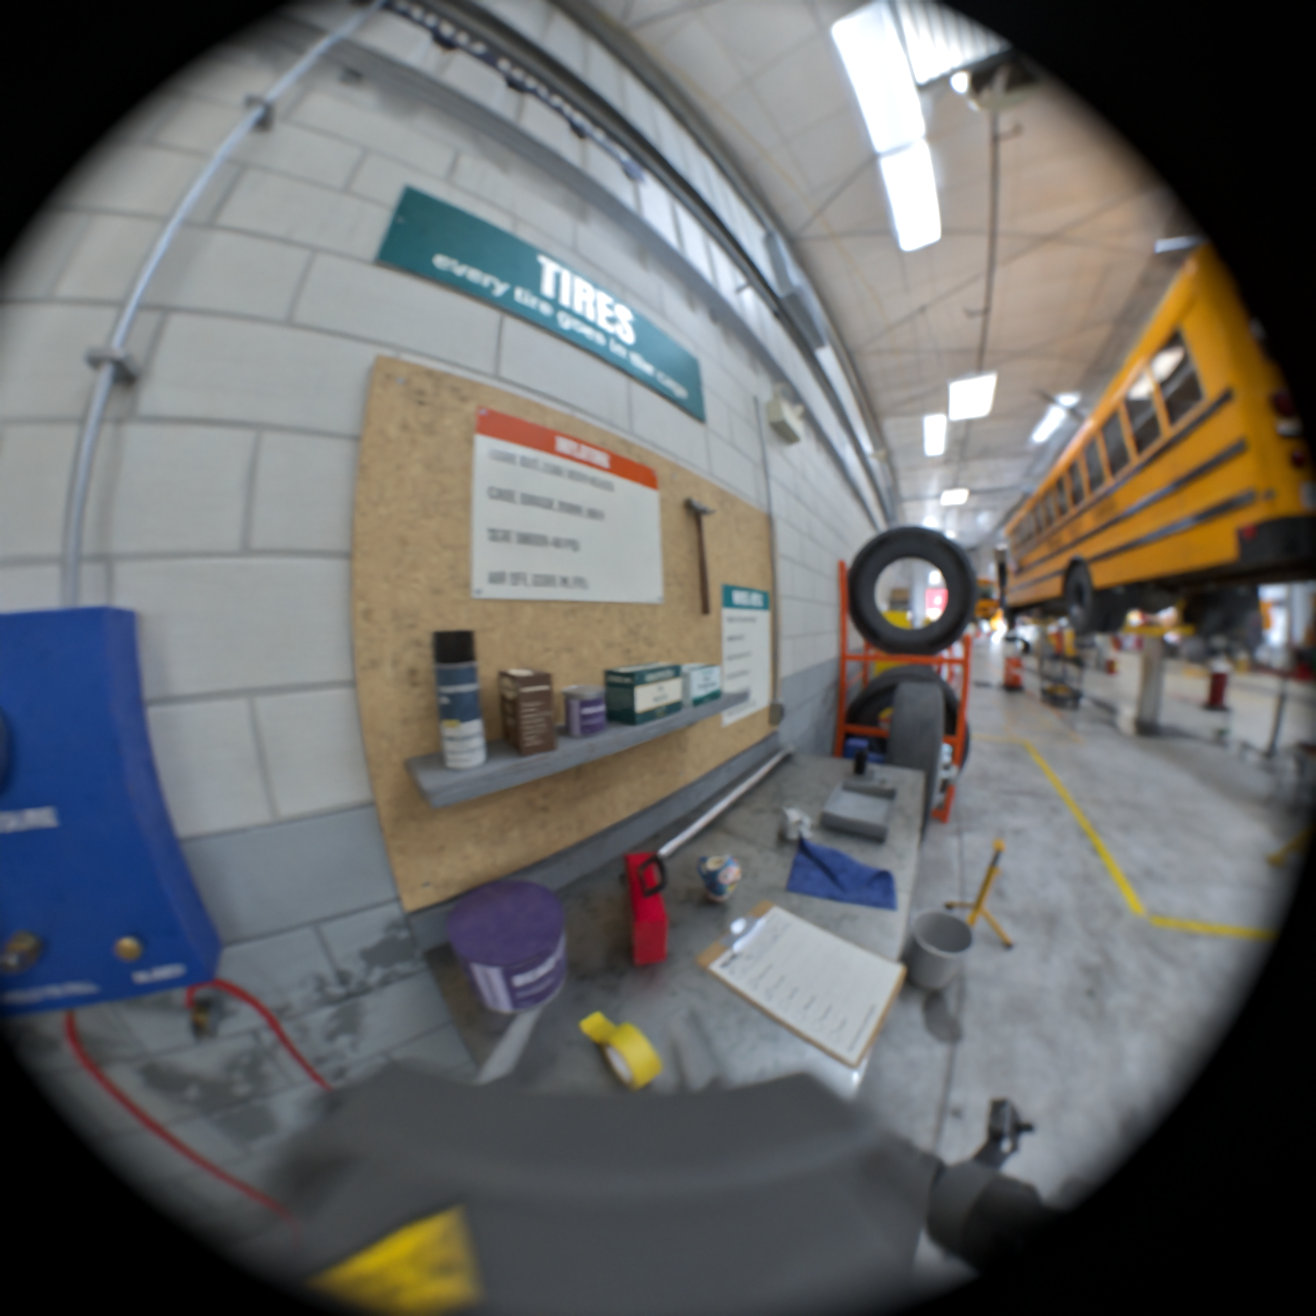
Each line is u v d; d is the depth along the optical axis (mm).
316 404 388
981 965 787
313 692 430
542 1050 72
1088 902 752
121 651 211
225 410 295
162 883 205
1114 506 1734
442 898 535
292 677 407
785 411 1525
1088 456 2647
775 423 1571
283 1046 295
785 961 458
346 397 419
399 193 365
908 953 928
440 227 440
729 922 580
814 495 2098
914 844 693
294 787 401
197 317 223
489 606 608
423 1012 494
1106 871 834
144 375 196
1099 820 1192
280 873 369
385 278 408
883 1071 567
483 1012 386
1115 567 1875
